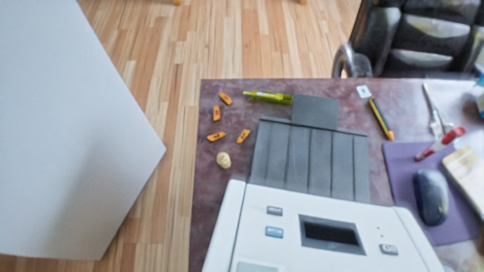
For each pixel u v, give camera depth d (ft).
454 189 1.587
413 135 1.790
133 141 3.335
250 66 5.296
